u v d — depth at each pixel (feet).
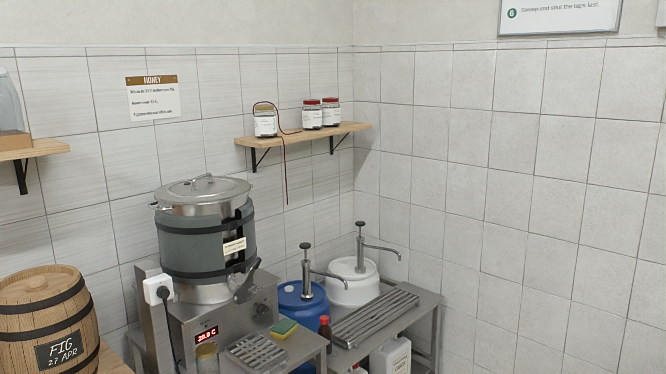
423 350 8.410
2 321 4.094
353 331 6.475
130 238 5.802
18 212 4.875
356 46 8.017
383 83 7.791
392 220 8.278
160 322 4.685
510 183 6.617
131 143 5.602
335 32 7.721
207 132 6.322
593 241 6.004
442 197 7.453
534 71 6.073
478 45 6.521
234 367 5.140
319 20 7.421
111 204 5.559
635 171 5.514
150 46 5.555
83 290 4.542
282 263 7.781
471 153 6.940
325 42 7.599
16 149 4.289
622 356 6.051
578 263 6.193
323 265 8.544
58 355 4.267
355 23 7.936
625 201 5.654
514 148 6.470
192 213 4.898
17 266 4.957
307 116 7.066
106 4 5.132
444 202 7.447
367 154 8.363
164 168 5.964
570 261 6.261
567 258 6.280
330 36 7.656
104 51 5.203
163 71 5.730
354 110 8.359
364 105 8.175
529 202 6.483
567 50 5.751
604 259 5.957
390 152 8.005
